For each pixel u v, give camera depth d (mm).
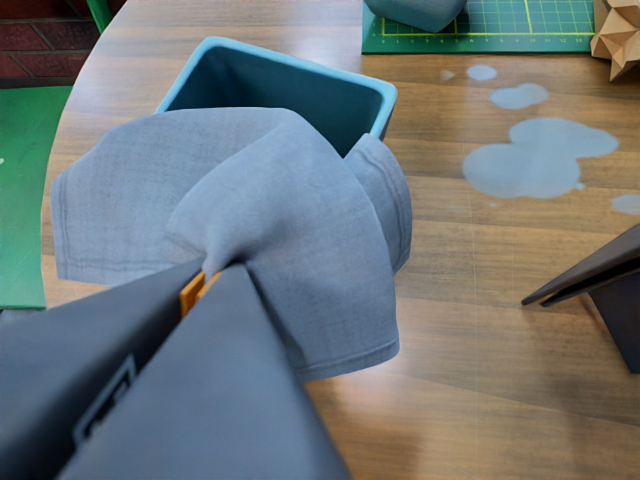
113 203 134
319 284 115
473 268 208
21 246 540
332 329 122
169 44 285
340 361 129
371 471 180
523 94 243
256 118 151
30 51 786
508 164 227
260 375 55
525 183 222
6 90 646
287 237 108
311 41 273
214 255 96
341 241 114
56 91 635
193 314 71
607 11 237
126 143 137
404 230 146
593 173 221
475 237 214
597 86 241
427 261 212
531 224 214
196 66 158
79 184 137
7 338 57
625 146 225
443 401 187
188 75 156
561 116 236
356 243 115
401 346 198
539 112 238
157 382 51
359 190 119
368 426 187
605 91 239
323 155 119
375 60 263
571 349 190
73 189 138
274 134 123
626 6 215
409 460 180
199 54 159
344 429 187
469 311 201
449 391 189
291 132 123
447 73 254
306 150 118
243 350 61
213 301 77
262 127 149
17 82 882
